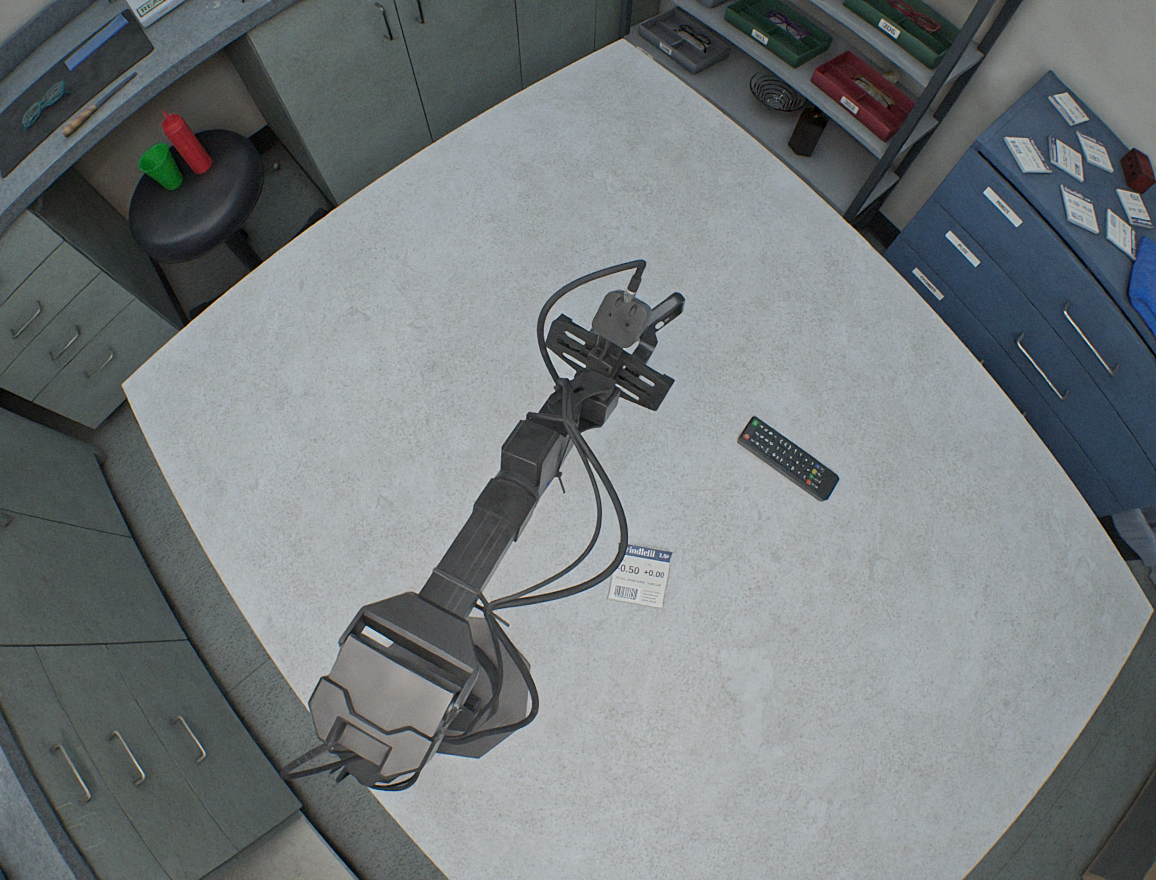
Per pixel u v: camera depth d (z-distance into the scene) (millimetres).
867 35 1056
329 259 994
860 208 1479
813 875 727
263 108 1648
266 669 1486
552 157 1048
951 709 791
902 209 1670
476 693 735
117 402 1563
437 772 779
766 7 1406
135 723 978
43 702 773
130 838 733
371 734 390
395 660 413
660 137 1062
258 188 1263
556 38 1690
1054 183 861
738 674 817
